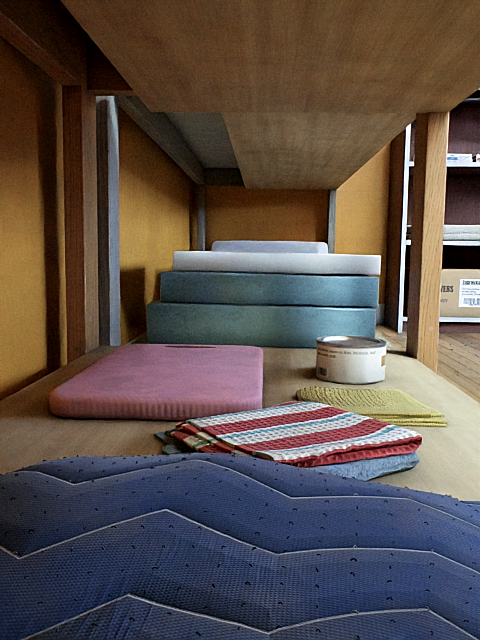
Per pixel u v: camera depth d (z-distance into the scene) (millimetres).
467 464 552
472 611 243
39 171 1093
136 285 1933
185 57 781
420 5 609
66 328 1132
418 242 1111
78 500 326
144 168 2029
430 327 1102
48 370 1155
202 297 1498
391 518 320
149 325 1496
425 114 1077
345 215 3343
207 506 319
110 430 643
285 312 1468
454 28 670
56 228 1186
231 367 856
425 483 505
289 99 987
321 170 2453
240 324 1479
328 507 325
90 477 358
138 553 276
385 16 638
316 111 1069
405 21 651
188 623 221
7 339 968
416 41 712
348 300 1486
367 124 1573
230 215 3370
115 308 1350
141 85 915
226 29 681
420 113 1112
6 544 292
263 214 3361
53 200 1167
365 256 1505
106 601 241
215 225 3379
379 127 1608
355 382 883
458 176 3284
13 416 693
